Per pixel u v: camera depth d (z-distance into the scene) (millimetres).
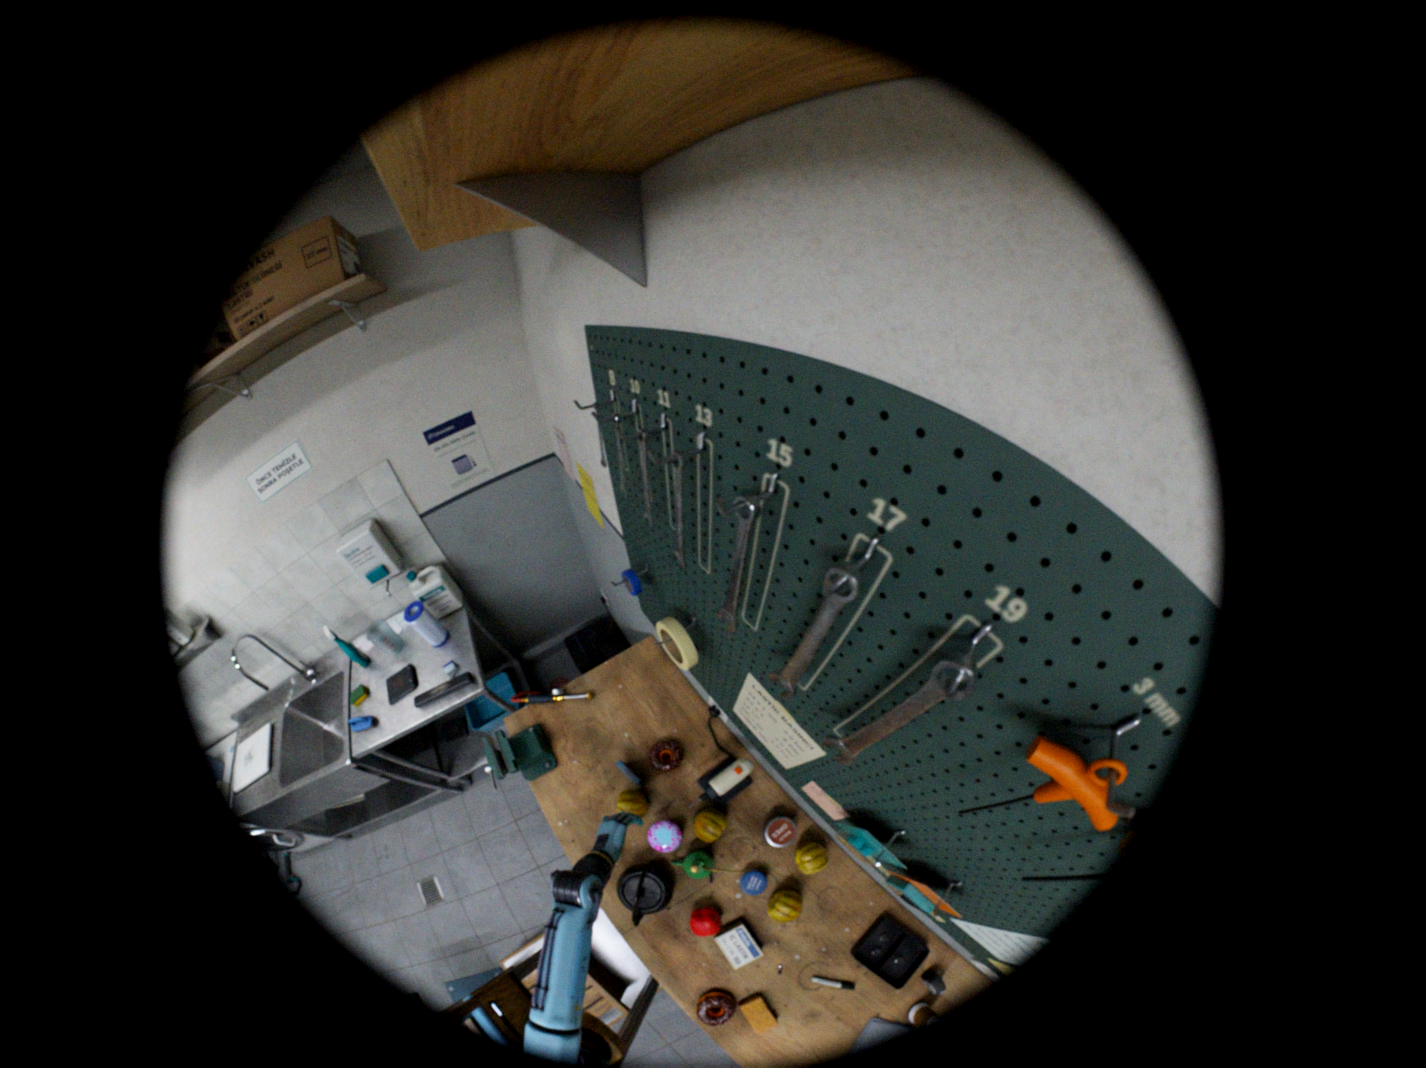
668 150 154
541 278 572
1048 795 86
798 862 576
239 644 505
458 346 796
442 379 825
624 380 417
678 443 378
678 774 813
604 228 235
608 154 150
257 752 449
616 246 256
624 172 194
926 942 316
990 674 154
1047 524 101
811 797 542
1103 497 79
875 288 139
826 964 346
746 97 78
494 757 710
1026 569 119
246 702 546
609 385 466
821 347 195
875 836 376
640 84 64
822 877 549
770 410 238
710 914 469
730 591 343
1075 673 97
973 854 186
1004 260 72
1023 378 97
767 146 115
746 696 574
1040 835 111
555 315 597
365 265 421
